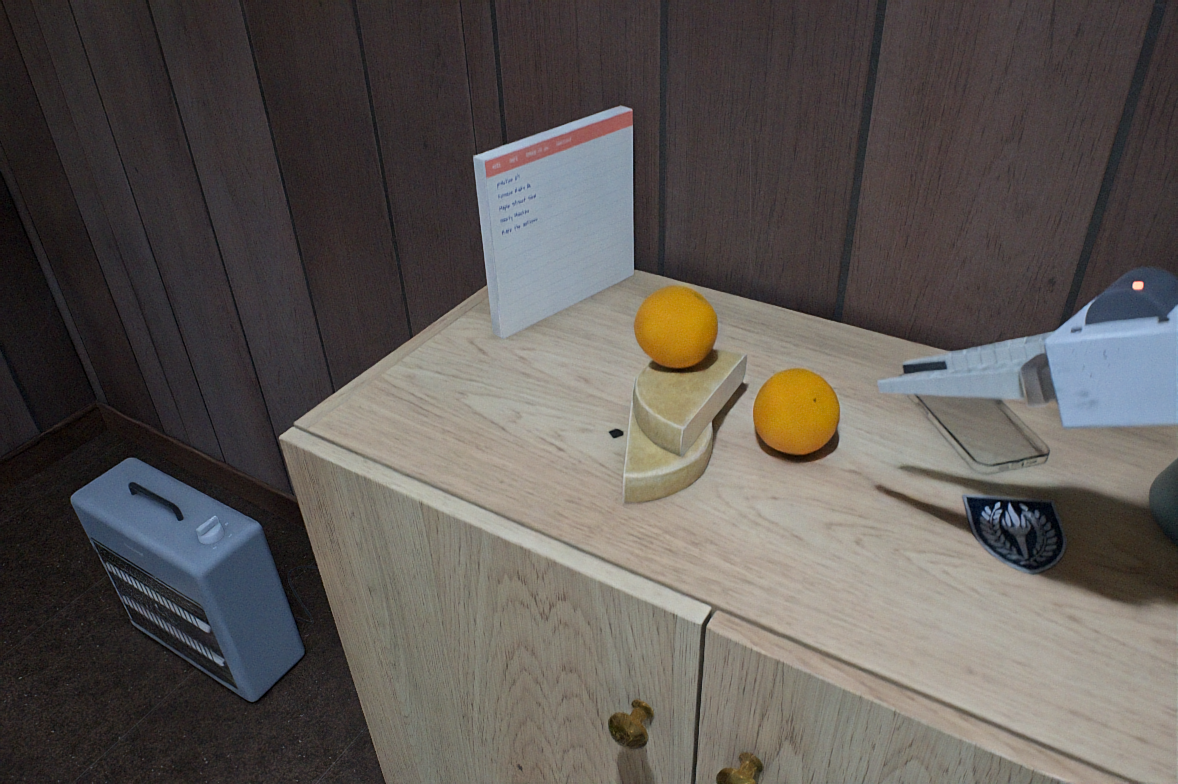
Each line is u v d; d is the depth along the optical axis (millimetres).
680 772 734
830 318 942
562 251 924
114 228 1651
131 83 1387
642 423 729
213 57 1251
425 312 1293
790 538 677
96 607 1703
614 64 922
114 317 1844
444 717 928
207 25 1222
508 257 876
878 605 622
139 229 1604
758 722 641
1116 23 671
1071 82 708
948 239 831
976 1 715
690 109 902
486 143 1067
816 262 917
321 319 1442
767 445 767
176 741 1462
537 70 976
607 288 994
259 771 1415
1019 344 569
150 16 1280
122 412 2070
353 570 861
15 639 1644
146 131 1433
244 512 1906
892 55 772
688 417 708
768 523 691
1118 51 680
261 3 1145
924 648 591
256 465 1841
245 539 1376
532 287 916
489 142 1064
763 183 902
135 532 1387
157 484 1475
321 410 830
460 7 987
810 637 603
